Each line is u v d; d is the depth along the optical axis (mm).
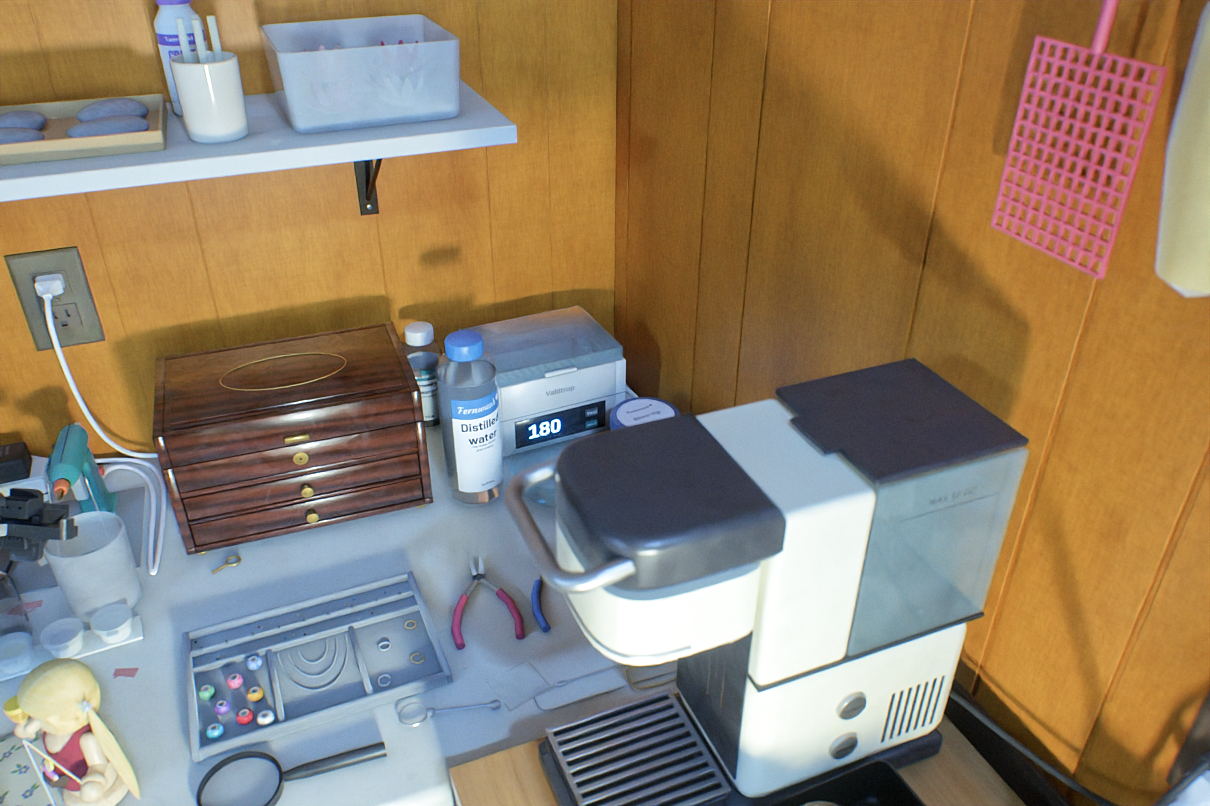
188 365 1031
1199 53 427
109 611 909
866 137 752
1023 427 658
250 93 1025
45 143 818
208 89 842
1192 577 557
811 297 871
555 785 654
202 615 933
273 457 973
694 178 1038
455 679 865
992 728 693
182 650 894
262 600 951
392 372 1020
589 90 1170
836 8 755
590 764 665
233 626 910
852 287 809
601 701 845
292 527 1023
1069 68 519
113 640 896
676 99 1040
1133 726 620
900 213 733
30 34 924
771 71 858
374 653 885
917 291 735
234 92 859
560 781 657
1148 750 613
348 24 1029
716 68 947
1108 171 507
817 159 819
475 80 1111
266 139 884
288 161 863
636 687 858
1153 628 590
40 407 1104
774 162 883
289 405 968
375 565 996
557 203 1229
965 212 668
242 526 1000
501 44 1102
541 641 905
